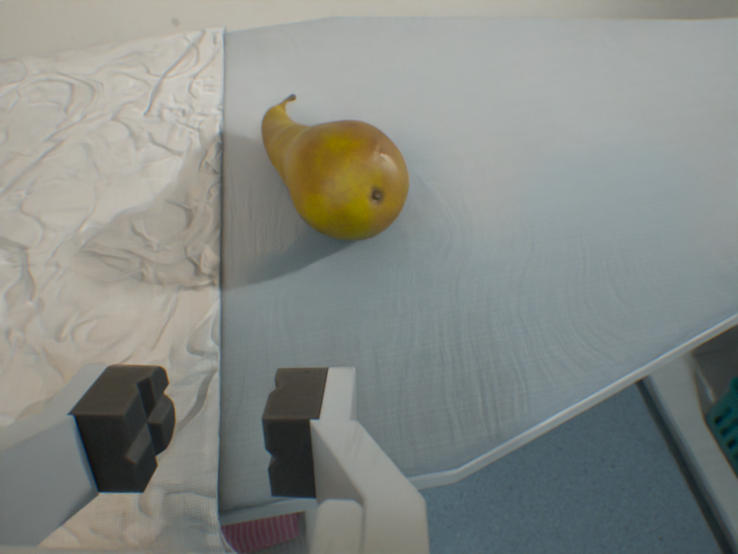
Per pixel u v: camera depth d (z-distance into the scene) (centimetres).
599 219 28.5
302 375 9.5
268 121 31.8
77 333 25.8
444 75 38.1
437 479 22.3
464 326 24.9
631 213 28.7
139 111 37.3
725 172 30.2
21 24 44.2
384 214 25.4
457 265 27.2
